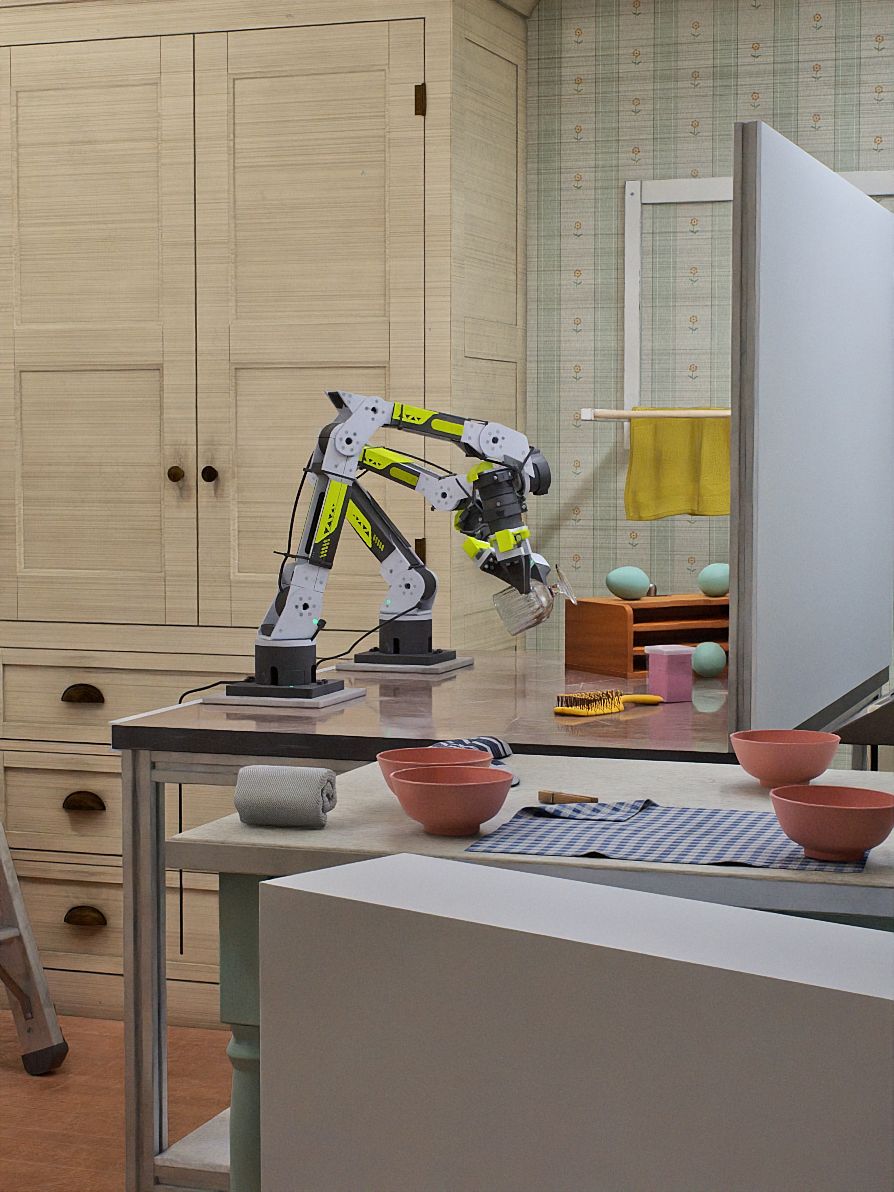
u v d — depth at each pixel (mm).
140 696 4785
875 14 4661
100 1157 3913
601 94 4867
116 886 4833
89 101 4736
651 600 3878
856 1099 1357
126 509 4768
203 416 4684
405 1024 1604
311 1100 1672
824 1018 1369
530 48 4913
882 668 3913
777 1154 1397
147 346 4717
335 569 4617
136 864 3165
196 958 4780
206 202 4651
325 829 2104
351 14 4517
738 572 2840
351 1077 1643
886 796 1979
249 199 4628
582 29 4871
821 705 3314
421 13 4468
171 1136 4032
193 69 4643
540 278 4939
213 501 4689
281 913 1683
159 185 4689
